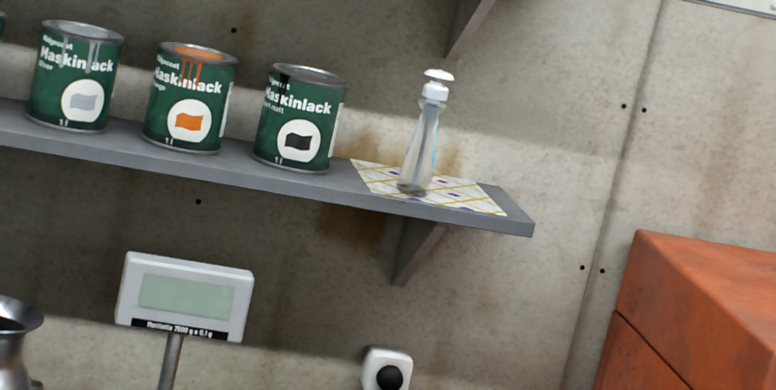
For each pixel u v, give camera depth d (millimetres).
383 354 2676
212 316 2429
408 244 2631
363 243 2673
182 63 2405
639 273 2673
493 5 2616
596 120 2690
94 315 2626
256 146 2490
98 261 2606
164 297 2410
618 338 2709
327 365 2712
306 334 2693
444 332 2733
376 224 2669
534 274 2735
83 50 2373
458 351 2745
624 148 2710
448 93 2638
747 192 2765
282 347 2691
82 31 2414
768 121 2741
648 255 2651
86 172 2570
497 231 2492
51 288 2604
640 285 2661
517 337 2757
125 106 2556
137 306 2407
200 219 2618
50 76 2385
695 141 2728
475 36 2623
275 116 2459
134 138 2450
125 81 2547
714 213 2764
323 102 2451
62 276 2602
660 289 2586
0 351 2288
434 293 2714
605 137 2700
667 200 2744
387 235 2676
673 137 2719
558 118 2678
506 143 2674
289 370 2703
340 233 2662
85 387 2651
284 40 2573
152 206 2600
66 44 2371
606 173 2715
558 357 2778
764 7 2690
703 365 2402
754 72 2716
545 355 2773
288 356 2697
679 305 2512
